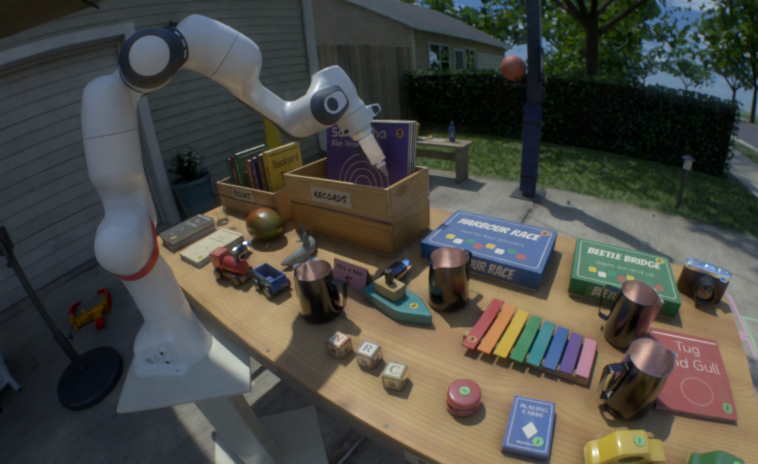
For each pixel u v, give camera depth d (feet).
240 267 2.548
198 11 8.818
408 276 2.562
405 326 2.077
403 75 21.028
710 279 1.726
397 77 20.550
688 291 1.906
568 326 1.892
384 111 20.359
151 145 9.054
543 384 1.549
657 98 12.048
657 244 6.824
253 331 2.114
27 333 5.318
